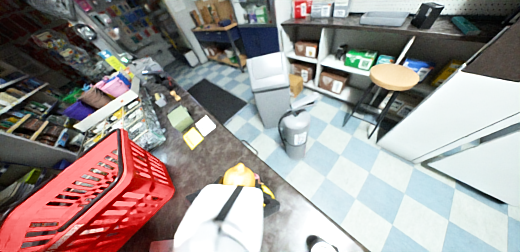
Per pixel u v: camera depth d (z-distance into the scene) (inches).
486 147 22.80
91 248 11.43
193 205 5.81
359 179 41.22
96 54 123.81
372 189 38.48
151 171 16.02
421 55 36.60
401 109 44.37
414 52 37.39
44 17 89.49
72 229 8.81
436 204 31.83
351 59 46.63
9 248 9.78
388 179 38.86
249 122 68.51
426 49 34.88
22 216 11.72
